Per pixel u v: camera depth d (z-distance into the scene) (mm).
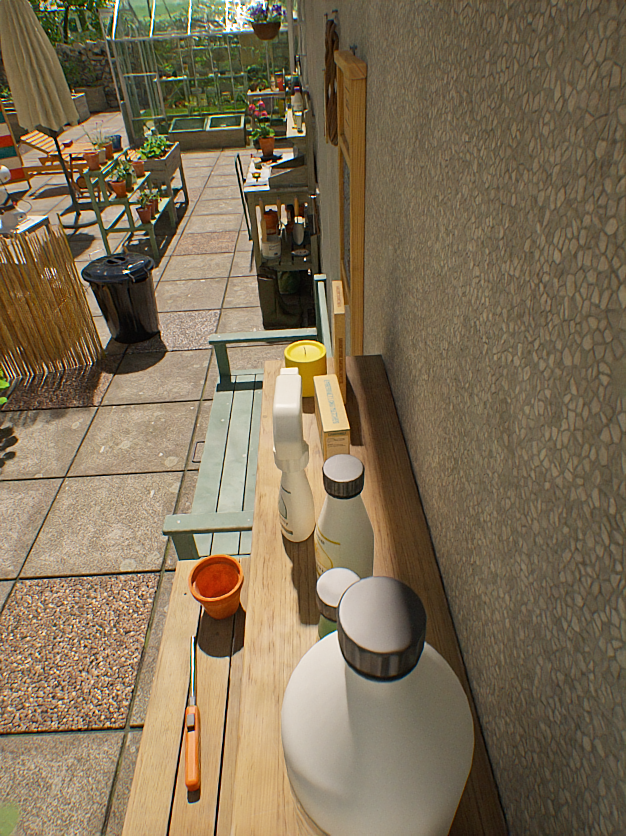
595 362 218
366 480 626
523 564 309
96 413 3122
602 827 234
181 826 818
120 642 1956
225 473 1981
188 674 1007
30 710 1779
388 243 733
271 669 453
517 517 314
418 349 572
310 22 3210
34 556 2292
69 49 13099
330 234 2280
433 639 467
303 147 3448
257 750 404
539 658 293
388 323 775
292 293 4226
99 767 1632
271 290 3663
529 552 299
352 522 443
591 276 217
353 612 202
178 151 6183
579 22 216
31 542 2357
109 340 3802
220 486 1951
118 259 3608
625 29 186
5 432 3007
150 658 1899
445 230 436
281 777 389
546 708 287
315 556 491
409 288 602
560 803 277
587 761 245
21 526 2436
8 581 2203
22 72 5035
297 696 245
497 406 337
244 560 1209
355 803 217
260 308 4080
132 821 827
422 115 493
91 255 5205
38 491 2613
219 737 916
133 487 2597
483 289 351
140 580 2166
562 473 253
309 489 543
